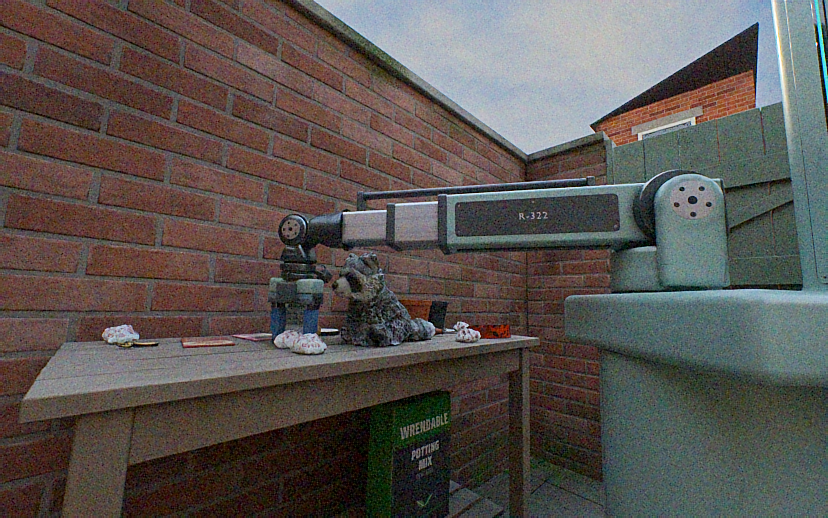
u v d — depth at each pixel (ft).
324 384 1.719
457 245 1.811
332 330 2.970
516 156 6.432
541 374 6.049
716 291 1.111
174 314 2.461
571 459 5.539
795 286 3.972
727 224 1.555
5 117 1.942
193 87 2.640
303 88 3.317
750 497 1.219
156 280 2.398
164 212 2.452
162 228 2.443
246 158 2.887
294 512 2.983
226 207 2.752
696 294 1.171
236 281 2.766
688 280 1.433
